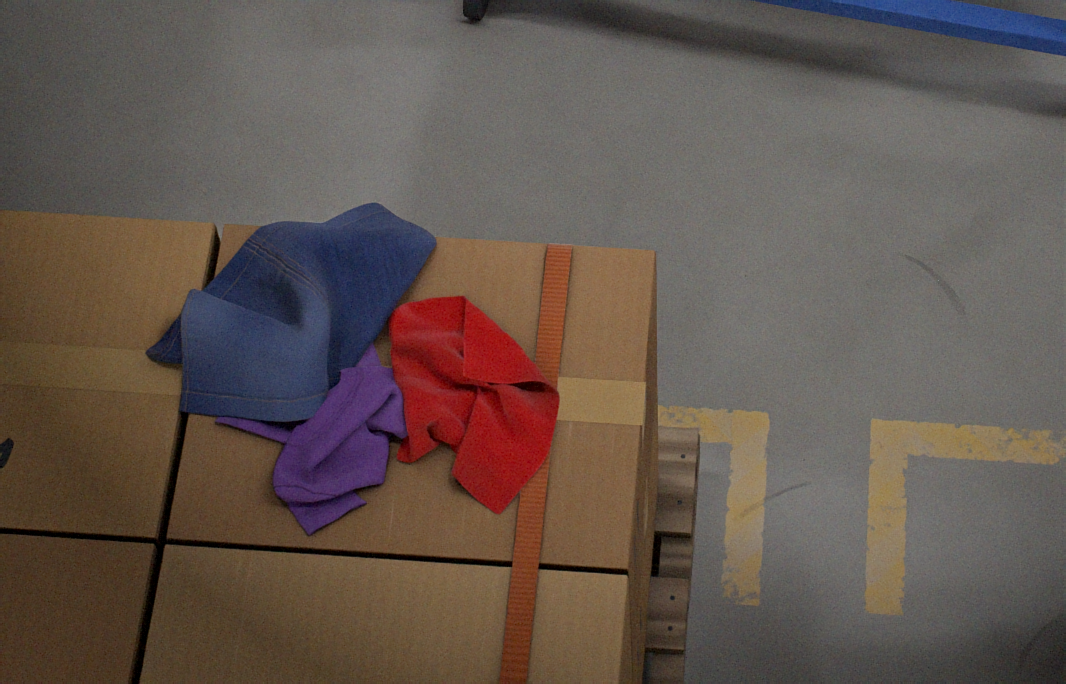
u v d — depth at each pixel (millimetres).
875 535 3452
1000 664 3360
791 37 3864
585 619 2629
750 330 3610
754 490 3485
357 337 2772
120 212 3705
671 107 3800
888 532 3454
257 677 2596
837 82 3823
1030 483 3492
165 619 2627
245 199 3717
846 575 3423
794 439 3524
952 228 3696
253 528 2679
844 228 3695
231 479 2707
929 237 3688
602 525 2682
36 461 2717
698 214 3706
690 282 3649
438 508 2691
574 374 2772
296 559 2661
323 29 3869
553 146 3765
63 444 2727
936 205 3715
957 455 3512
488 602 2638
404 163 3749
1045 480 3494
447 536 2675
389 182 3732
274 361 2714
